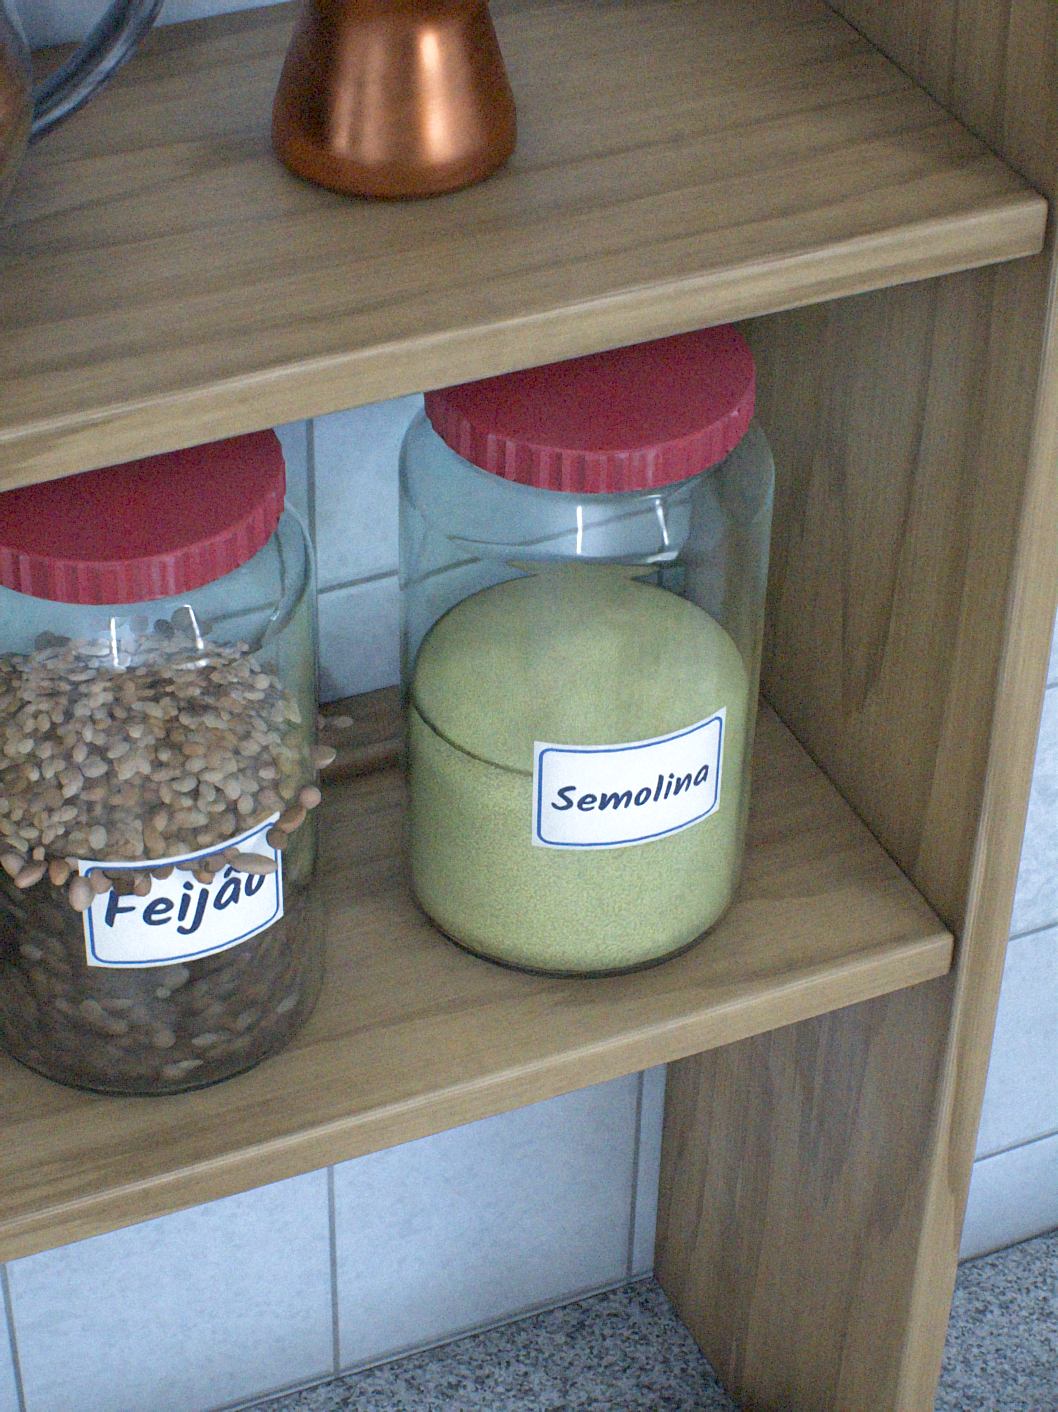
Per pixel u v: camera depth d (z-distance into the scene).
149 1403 1.488
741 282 0.965
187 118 1.026
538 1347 1.545
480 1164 1.485
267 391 0.917
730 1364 1.509
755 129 1.027
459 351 0.937
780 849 1.218
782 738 1.268
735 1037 1.164
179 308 0.938
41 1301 1.417
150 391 0.905
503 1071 1.126
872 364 1.136
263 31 1.073
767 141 1.021
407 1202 1.480
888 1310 1.324
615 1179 1.532
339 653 1.274
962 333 1.072
